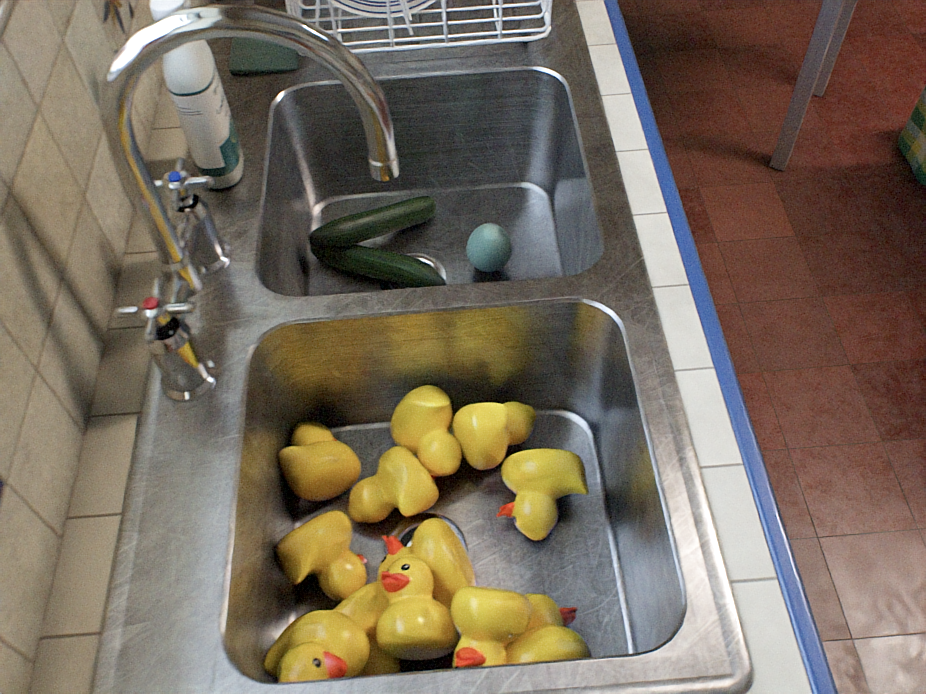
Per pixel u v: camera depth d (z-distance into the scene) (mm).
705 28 2668
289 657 734
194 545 735
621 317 864
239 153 996
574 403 1005
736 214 2191
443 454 924
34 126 754
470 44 1117
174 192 833
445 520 942
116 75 644
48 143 779
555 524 936
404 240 1196
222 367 846
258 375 876
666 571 740
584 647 803
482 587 796
